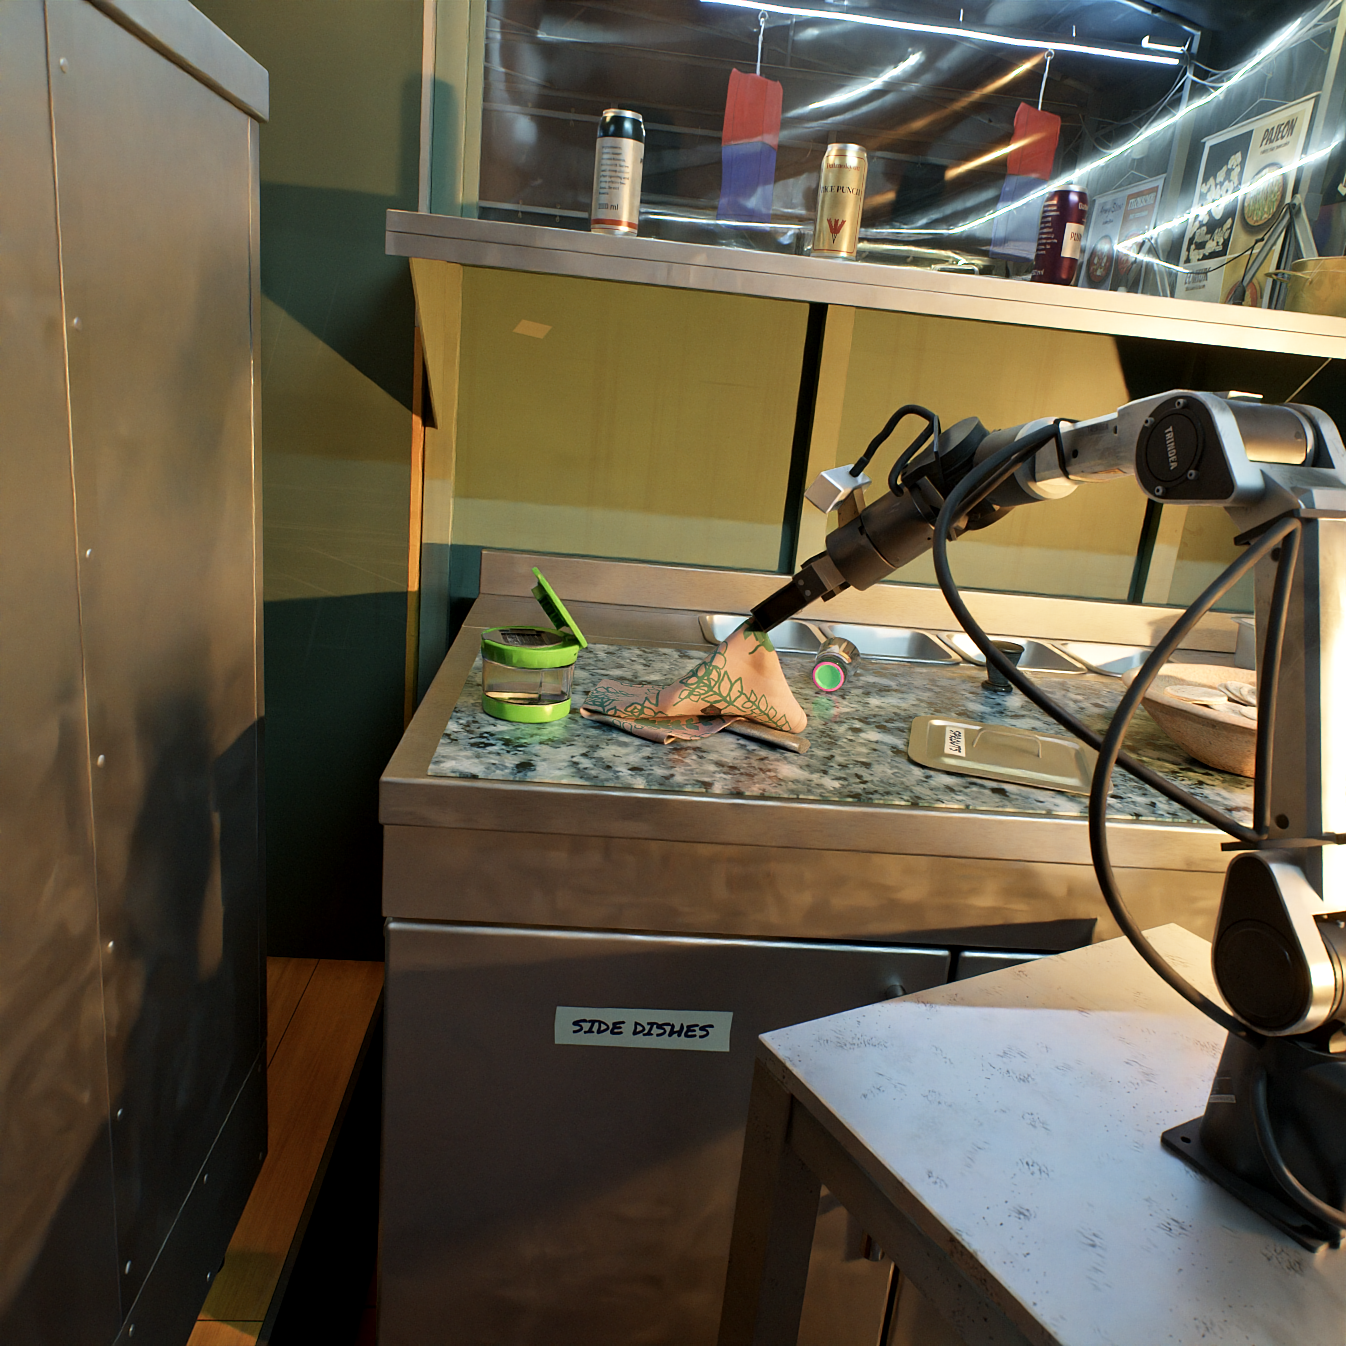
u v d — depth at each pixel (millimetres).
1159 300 1204
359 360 1418
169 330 710
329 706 1545
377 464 1456
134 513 677
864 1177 581
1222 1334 476
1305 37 3640
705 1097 916
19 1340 605
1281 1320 487
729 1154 934
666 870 856
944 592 573
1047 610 1520
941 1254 531
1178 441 592
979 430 817
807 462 1521
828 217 1232
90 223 592
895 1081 629
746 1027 900
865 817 843
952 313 1191
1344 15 3406
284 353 1408
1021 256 4540
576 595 1464
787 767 903
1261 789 533
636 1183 935
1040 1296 487
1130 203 4845
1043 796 896
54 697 591
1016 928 895
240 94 793
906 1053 657
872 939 887
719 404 1515
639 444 1522
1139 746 1060
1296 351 1231
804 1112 626
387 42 1318
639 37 5879
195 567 789
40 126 534
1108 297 1199
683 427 1520
